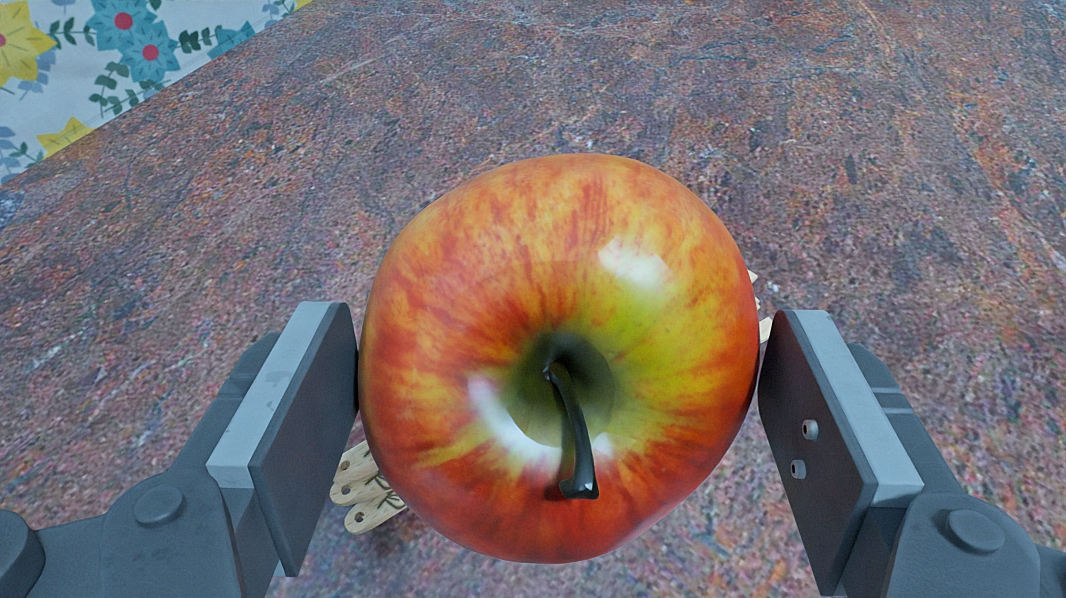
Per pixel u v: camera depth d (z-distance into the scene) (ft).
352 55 2.319
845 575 0.277
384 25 2.416
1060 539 1.238
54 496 1.429
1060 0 2.218
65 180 2.036
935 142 1.869
